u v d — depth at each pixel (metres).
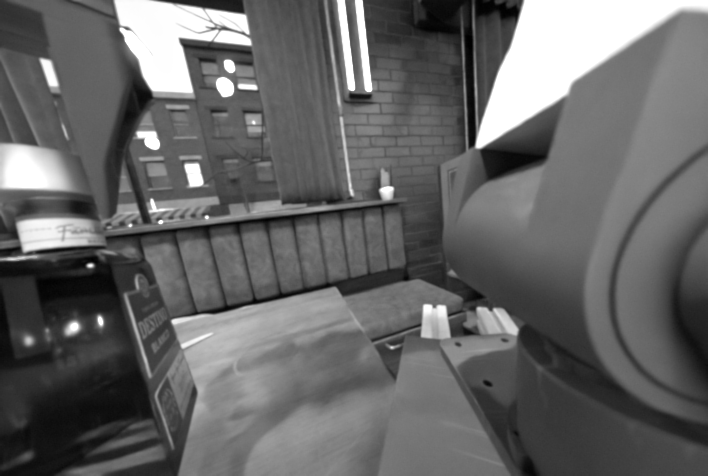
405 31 1.343
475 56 1.392
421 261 1.590
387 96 1.355
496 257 0.057
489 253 0.061
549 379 0.067
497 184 0.070
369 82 1.255
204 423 0.175
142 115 0.129
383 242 1.351
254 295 1.167
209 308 1.074
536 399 0.074
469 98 1.558
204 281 1.052
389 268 1.405
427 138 1.484
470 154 0.081
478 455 0.099
